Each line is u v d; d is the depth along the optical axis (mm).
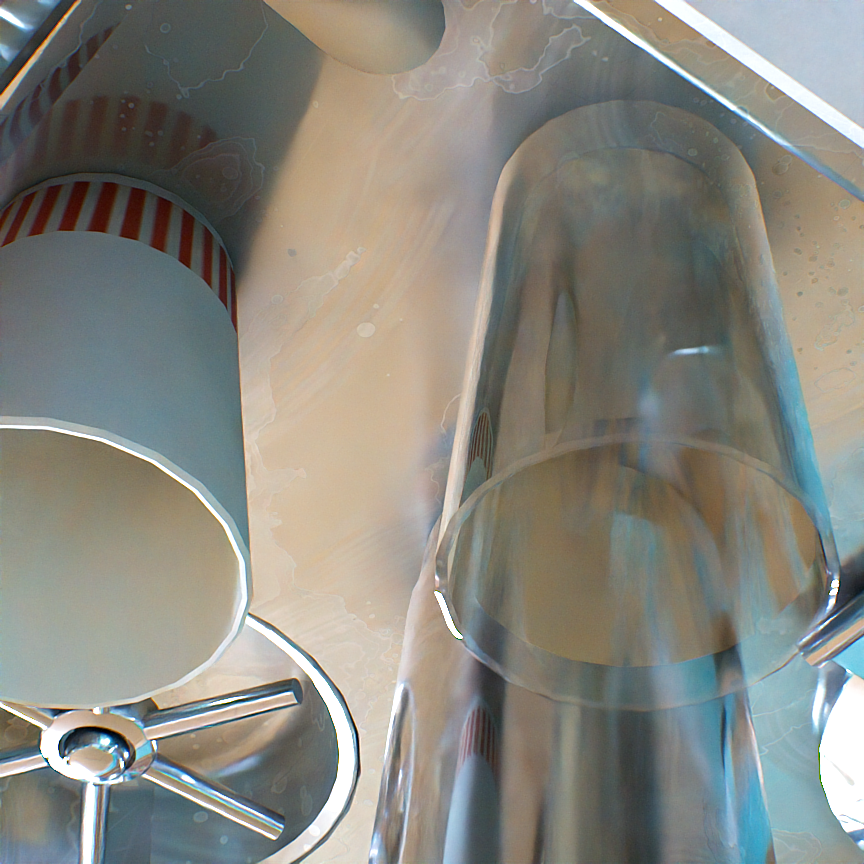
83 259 482
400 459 565
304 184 512
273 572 593
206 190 514
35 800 693
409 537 583
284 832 671
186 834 690
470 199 513
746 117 437
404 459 565
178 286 488
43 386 444
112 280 478
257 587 596
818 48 343
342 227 519
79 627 499
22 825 688
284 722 681
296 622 604
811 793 642
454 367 545
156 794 699
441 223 518
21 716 632
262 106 499
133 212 500
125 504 518
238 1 482
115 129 504
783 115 435
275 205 516
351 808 654
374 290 531
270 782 682
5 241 496
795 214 512
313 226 519
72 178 510
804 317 531
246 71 493
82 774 636
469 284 529
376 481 570
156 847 691
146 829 694
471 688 508
